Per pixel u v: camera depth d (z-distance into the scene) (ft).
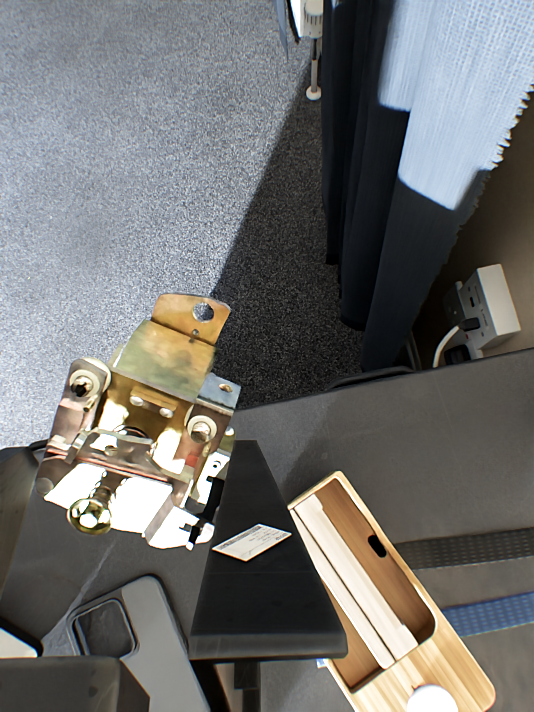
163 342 0.619
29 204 4.811
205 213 4.673
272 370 4.358
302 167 4.693
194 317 0.650
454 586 1.343
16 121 4.990
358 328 4.232
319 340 4.379
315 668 1.329
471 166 1.402
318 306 4.436
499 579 1.339
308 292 4.466
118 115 4.926
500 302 2.203
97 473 0.493
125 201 4.750
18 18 5.215
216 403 0.508
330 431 1.439
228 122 4.832
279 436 1.446
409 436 1.422
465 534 1.365
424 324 3.574
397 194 1.744
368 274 3.107
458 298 2.744
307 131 4.758
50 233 4.740
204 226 4.649
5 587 1.420
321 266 4.502
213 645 0.223
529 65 1.066
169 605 1.352
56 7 5.209
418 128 1.410
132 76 4.997
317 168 4.681
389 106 1.751
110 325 4.532
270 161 4.726
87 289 4.611
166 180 4.762
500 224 2.171
